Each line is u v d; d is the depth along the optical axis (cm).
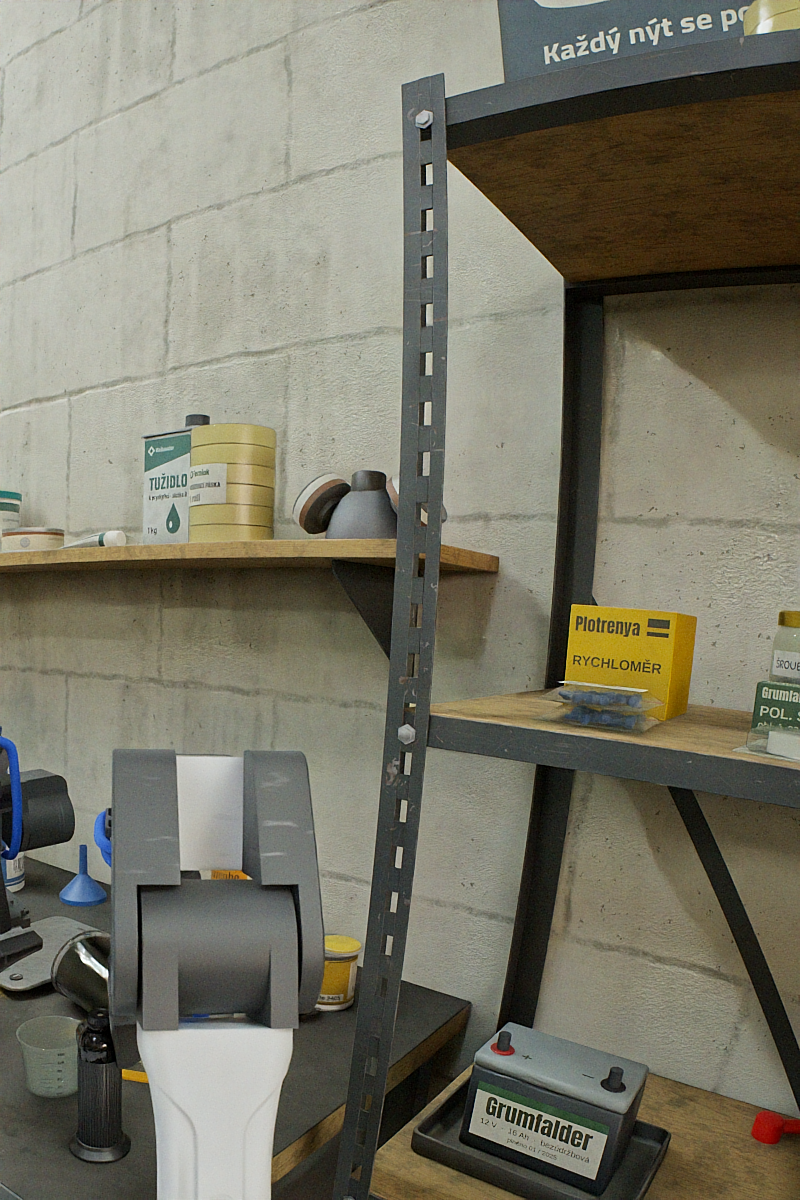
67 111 128.0
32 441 148.7
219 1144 35.2
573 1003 99.3
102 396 135.2
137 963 35.8
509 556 95.6
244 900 37.1
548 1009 101.7
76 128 127.5
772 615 76.7
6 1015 103.3
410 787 64.8
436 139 51.9
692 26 64.9
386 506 90.0
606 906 94.7
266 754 39.9
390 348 100.0
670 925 89.7
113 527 138.8
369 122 93.7
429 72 86.5
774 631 76.9
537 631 95.1
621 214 62.0
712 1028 87.5
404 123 53.2
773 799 47.0
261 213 107.9
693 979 88.5
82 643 148.6
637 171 54.1
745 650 79.3
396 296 97.8
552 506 90.8
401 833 66.0
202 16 105.7
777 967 81.7
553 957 100.3
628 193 58.0
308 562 99.9
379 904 68.4
